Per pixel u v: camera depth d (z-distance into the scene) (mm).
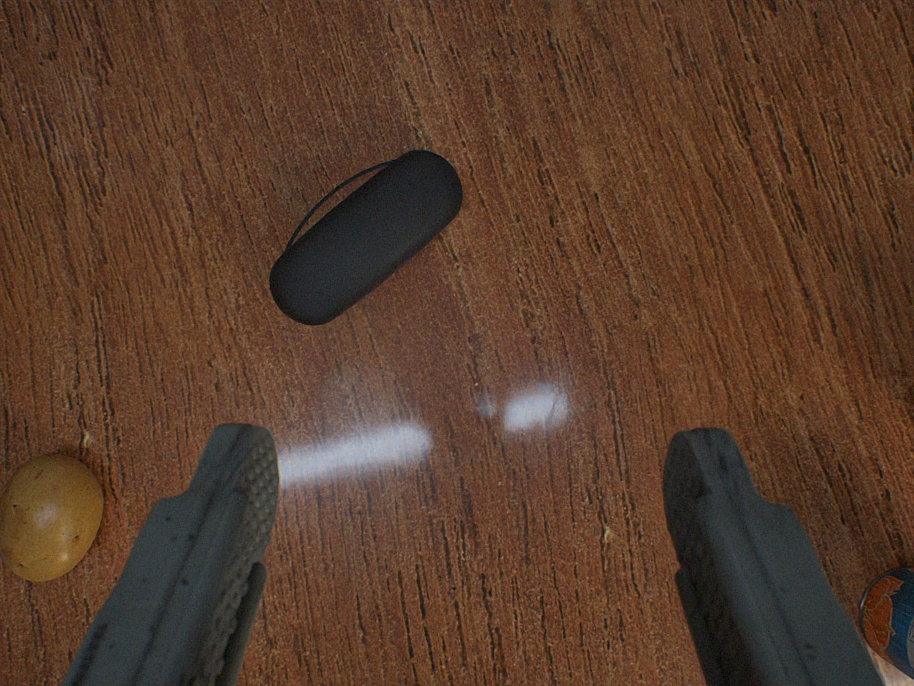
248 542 140
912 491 491
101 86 505
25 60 506
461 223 500
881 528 490
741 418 493
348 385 496
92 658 100
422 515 492
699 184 500
